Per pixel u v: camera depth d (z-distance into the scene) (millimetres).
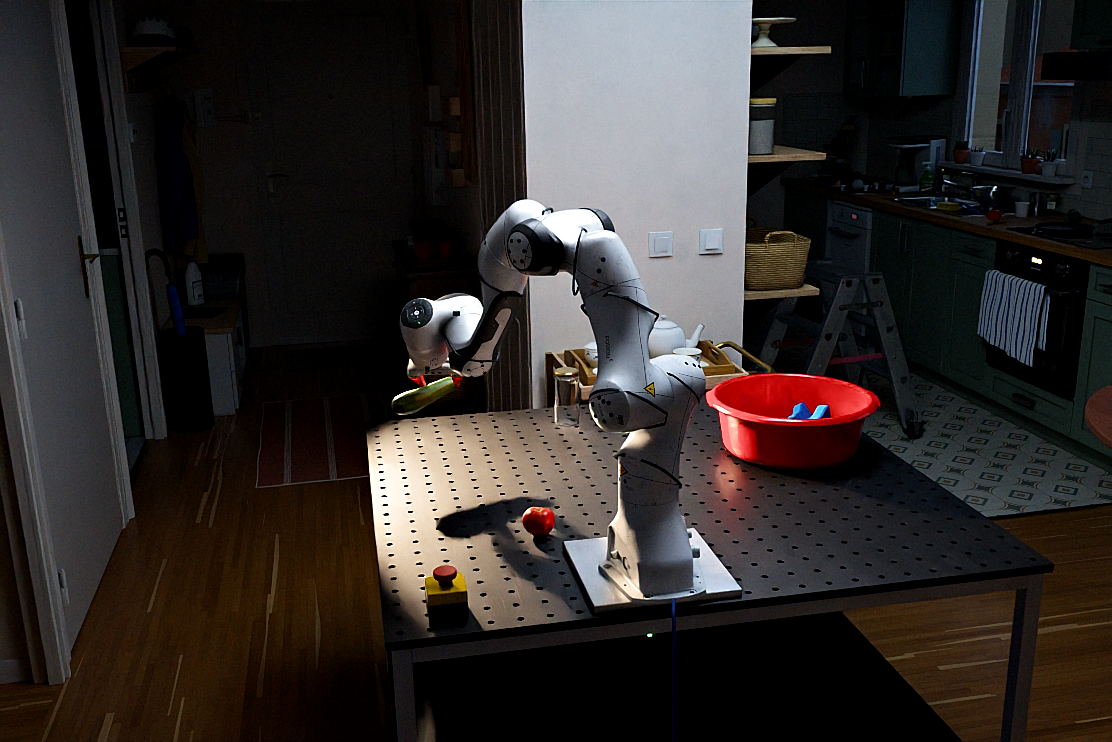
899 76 6076
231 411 5383
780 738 2360
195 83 6232
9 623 3018
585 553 2043
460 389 4645
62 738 2794
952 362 5384
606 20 3226
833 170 6800
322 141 6458
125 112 4678
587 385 3105
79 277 3676
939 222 5334
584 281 1880
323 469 4621
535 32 3191
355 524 4068
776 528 2171
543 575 1991
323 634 3284
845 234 6211
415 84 6492
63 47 3675
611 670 2637
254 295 6622
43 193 3292
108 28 4552
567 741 2364
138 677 3069
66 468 3310
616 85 3284
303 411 5408
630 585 1895
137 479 4561
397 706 1818
